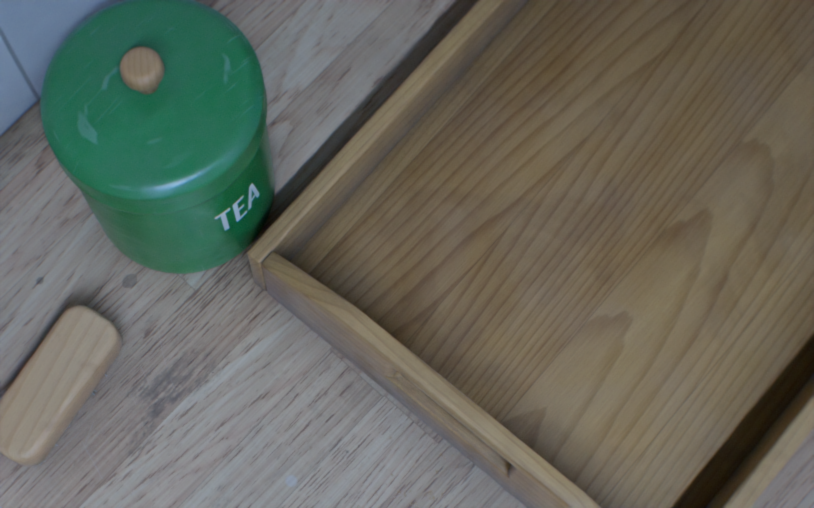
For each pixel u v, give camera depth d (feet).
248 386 1.839
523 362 1.790
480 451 1.697
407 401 1.766
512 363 1.791
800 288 1.792
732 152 1.854
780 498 1.744
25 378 1.747
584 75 1.904
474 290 1.824
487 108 1.900
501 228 1.847
